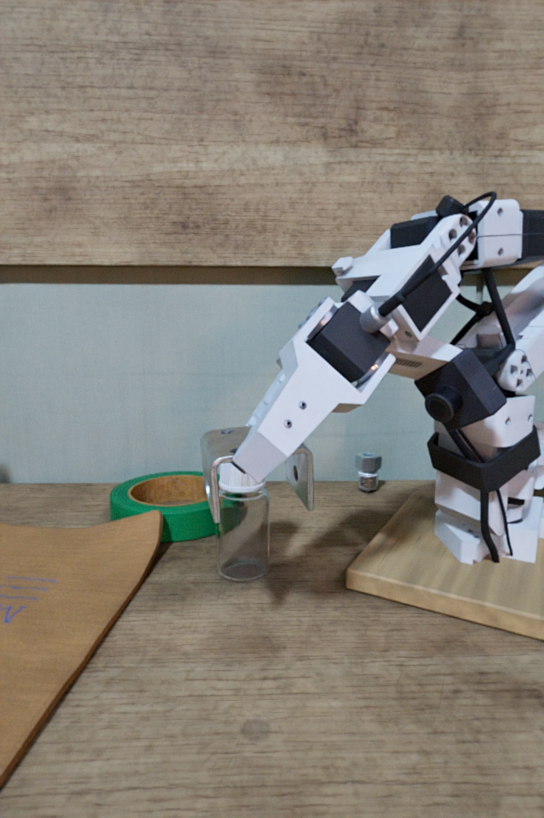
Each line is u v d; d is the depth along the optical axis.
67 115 0.501
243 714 0.234
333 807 0.190
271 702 0.241
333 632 0.294
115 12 0.488
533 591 0.309
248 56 0.498
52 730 0.224
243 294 0.554
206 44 0.495
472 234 0.275
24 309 0.549
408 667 0.265
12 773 0.203
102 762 0.208
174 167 0.513
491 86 0.510
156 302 0.553
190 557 0.383
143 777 0.202
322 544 0.405
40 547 0.388
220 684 0.252
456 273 0.261
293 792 0.196
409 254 0.258
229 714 0.234
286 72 0.502
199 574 0.358
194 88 0.501
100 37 0.491
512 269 0.554
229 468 0.339
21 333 0.553
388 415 0.583
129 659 0.270
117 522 0.406
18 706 0.230
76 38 0.490
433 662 0.269
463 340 0.350
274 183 0.519
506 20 0.501
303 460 0.243
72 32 0.489
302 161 0.516
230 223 0.524
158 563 0.373
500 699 0.243
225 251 0.529
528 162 0.524
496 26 0.501
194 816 0.186
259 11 0.492
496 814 0.187
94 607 0.308
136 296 0.551
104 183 0.513
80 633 0.282
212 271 0.549
